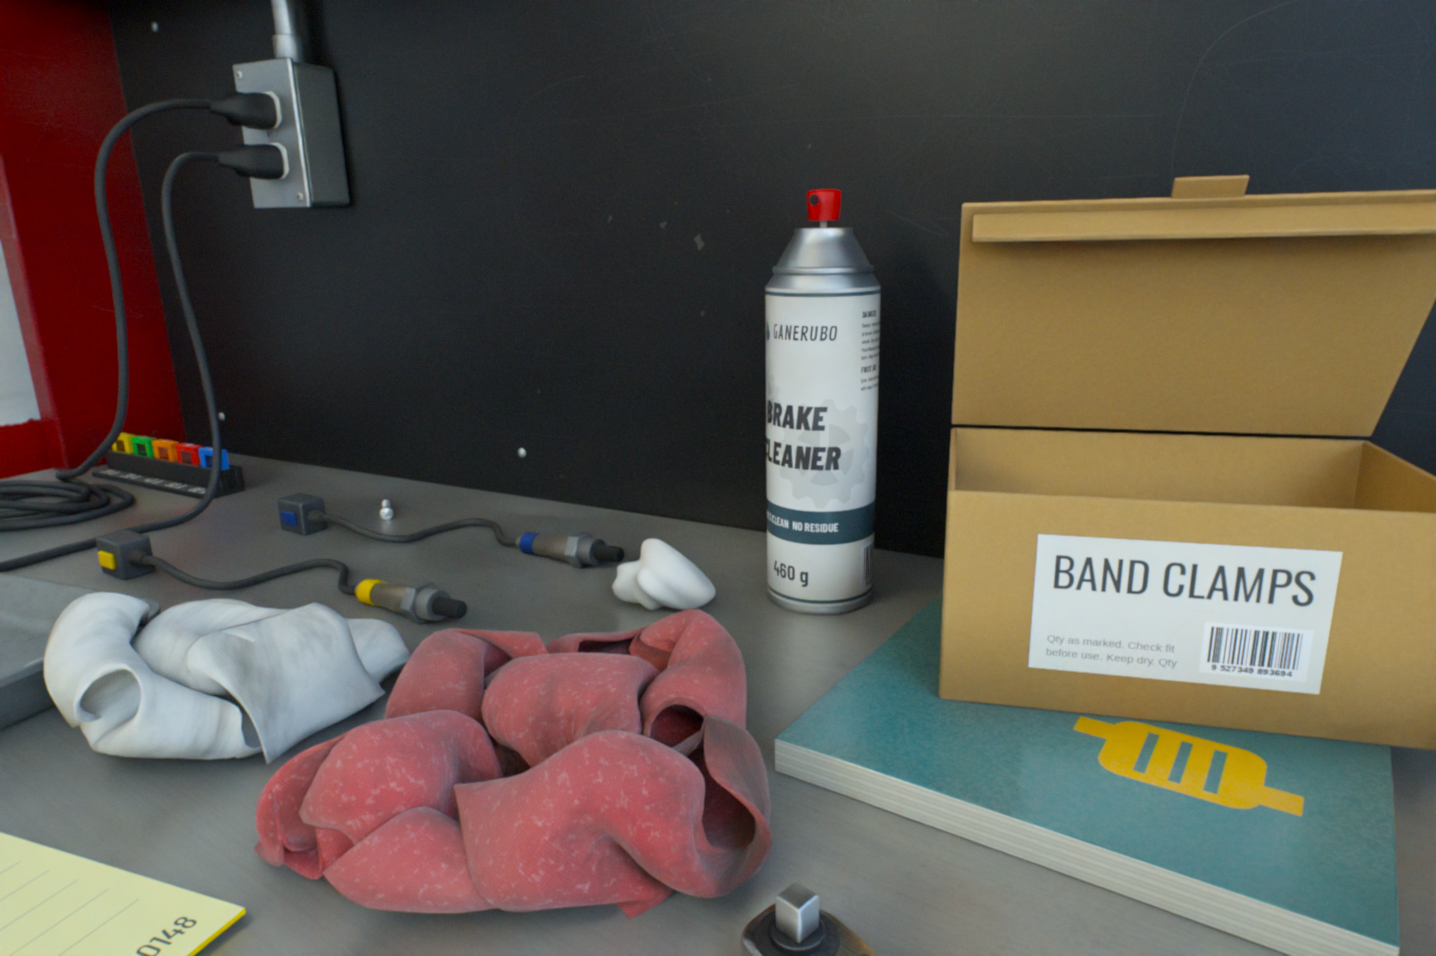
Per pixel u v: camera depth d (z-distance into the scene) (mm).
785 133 605
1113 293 428
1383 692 363
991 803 335
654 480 722
